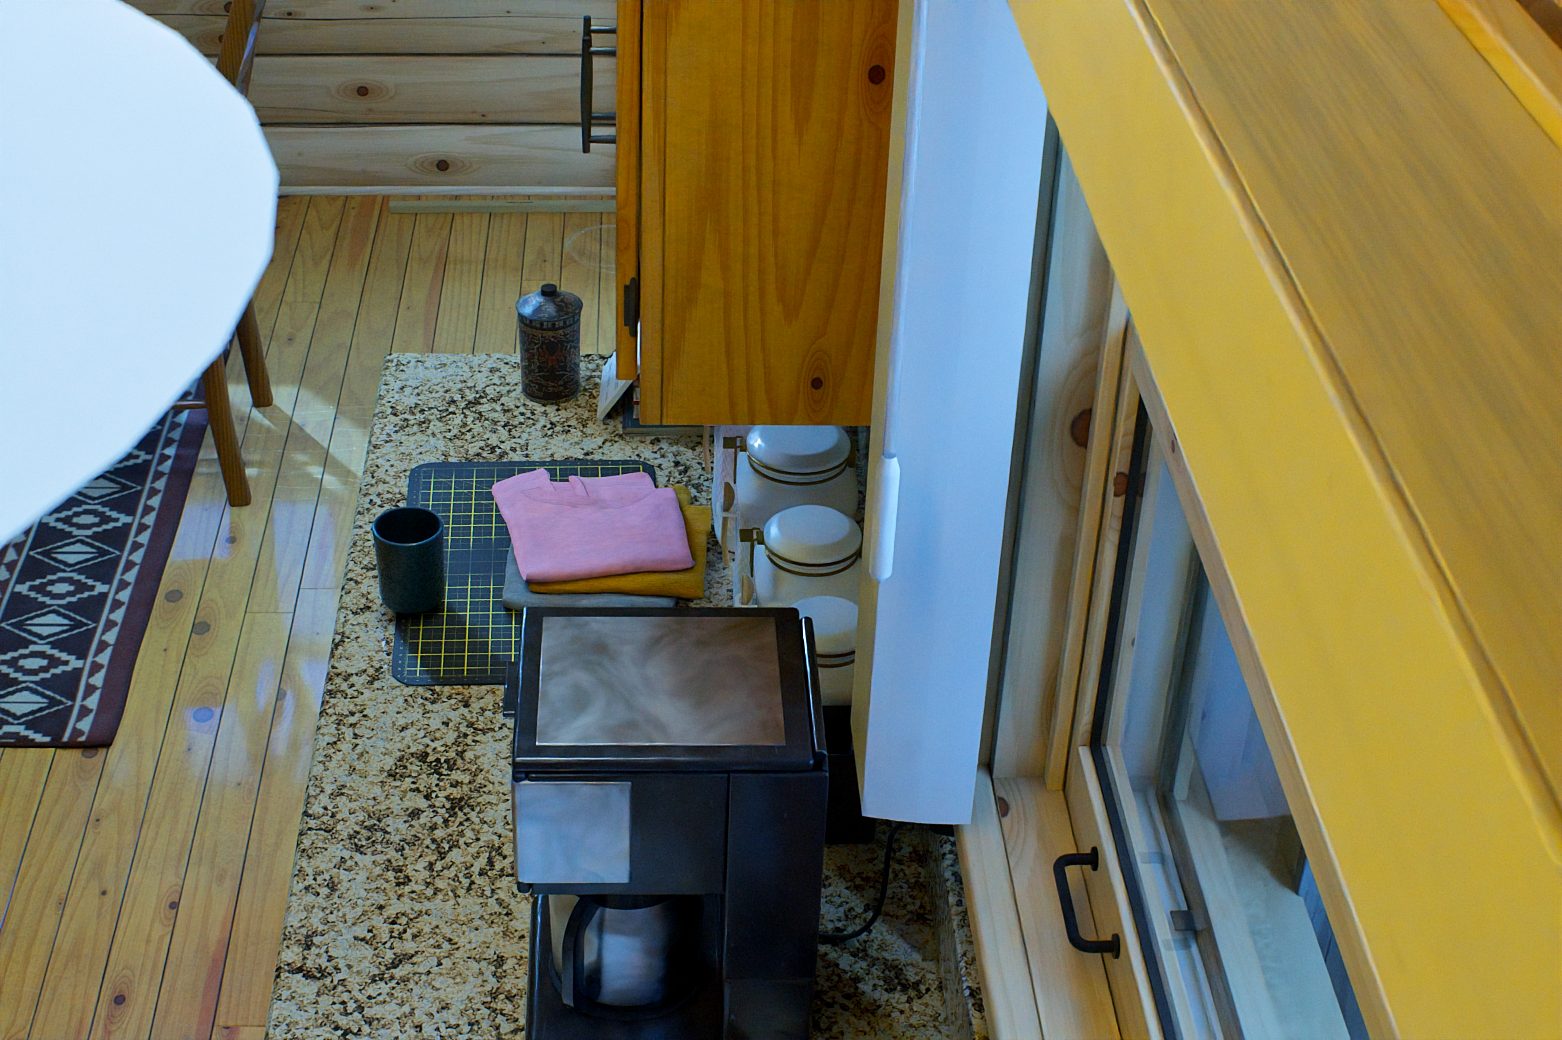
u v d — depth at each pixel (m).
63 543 4.238
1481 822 0.450
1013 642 1.871
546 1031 1.971
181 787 3.678
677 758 1.783
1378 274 0.609
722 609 1.950
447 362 3.026
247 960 3.355
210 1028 3.234
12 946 3.350
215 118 0.437
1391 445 0.533
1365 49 0.751
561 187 5.584
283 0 5.272
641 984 1.966
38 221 0.368
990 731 1.941
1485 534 0.503
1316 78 0.727
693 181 1.868
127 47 0.441
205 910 3.440
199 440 4.563
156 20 5.270
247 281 0.397
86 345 0.357
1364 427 0.540
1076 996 1.730
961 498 1.699
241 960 3.354
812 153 1.860
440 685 2.442
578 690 1.847
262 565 4.217
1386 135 0.690
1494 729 0.445
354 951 2.099
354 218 5.447
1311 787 0.568
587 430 2.894
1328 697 0.554
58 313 0.358
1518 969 0.429
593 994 1.956
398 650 2.487
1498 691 0.454
